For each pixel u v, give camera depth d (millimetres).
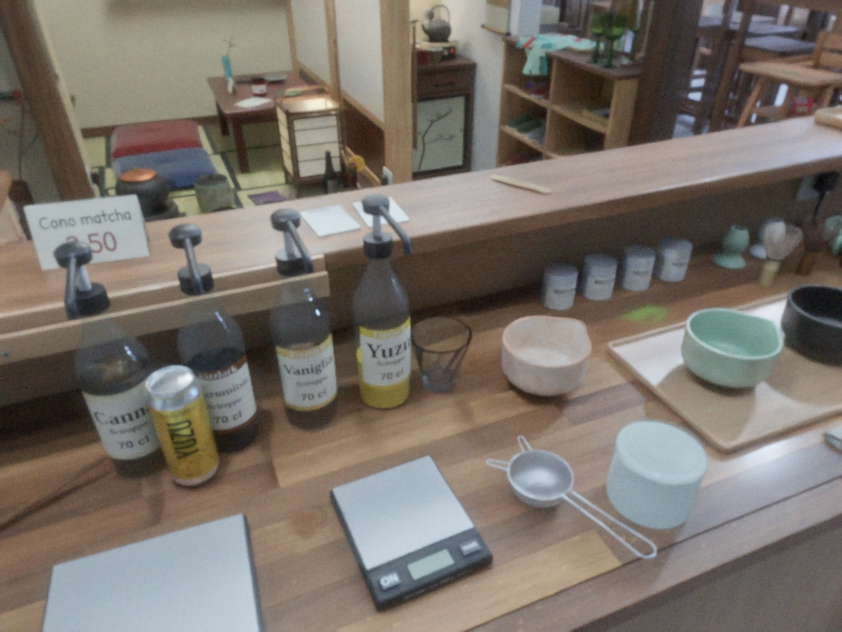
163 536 652
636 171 1026
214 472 740
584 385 889
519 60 3160
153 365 914
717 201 1202
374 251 732
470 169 3935
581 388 884
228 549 638
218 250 798
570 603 614
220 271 753
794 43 3820
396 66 2209
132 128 3344
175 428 677
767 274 1106
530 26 3125
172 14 3309
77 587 605
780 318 956
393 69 2210
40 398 872
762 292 1099
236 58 3532
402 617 602
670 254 1100
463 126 3774
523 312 1049
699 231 1226
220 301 747
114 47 3285
